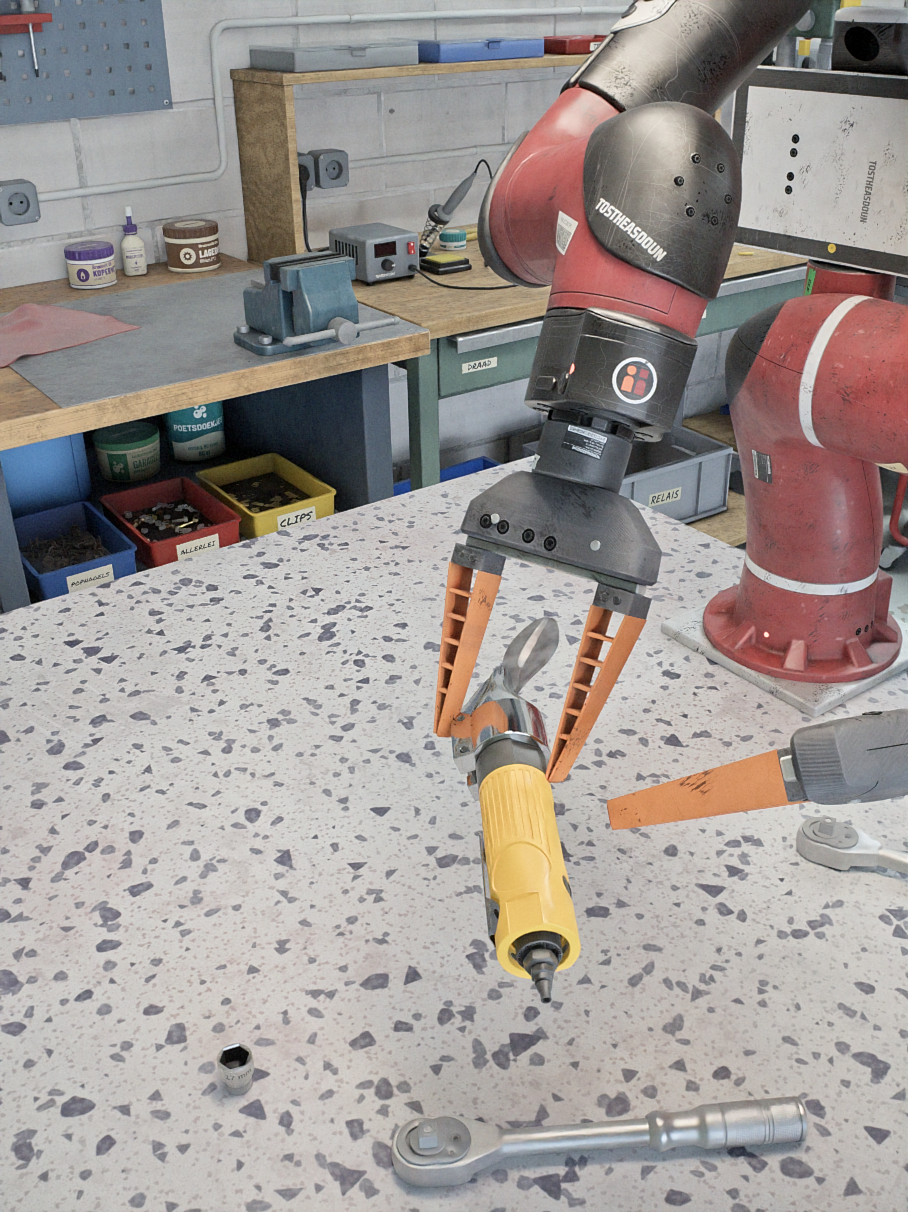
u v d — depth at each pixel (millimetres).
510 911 551
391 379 2695
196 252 2150
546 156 682
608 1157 715
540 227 675
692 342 595
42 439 1502
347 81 2337
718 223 612
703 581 1385
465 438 2888
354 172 2428
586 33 2628
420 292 2088
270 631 1293
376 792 1040
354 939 882
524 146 735
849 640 1181
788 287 2452
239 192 2296
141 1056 786
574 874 943
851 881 930
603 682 625
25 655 1253
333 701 1169
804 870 942
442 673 682
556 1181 701
